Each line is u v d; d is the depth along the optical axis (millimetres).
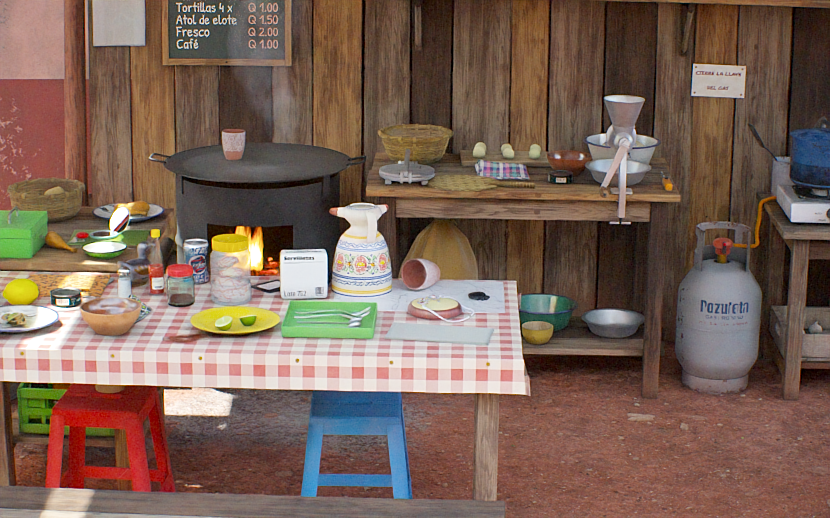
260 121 6830
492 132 6818
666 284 6948
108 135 6860
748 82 6741
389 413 4926
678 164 6827
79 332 4581
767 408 6295
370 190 6174
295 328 4559
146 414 5006
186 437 5974
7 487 4362
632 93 6765
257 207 6179
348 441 5960
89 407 4931
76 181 5805
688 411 6263
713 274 6348
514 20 6706
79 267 5230
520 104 6786
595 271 6944
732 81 6736
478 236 6923
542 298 6757
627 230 6900
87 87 7072
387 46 6744
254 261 6499
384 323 4692
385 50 6748
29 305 4729
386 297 4917
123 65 6789
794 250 6234
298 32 6741
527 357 6840
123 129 6852
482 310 4809
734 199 6857
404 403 6328
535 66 6748
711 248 6510
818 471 5698
